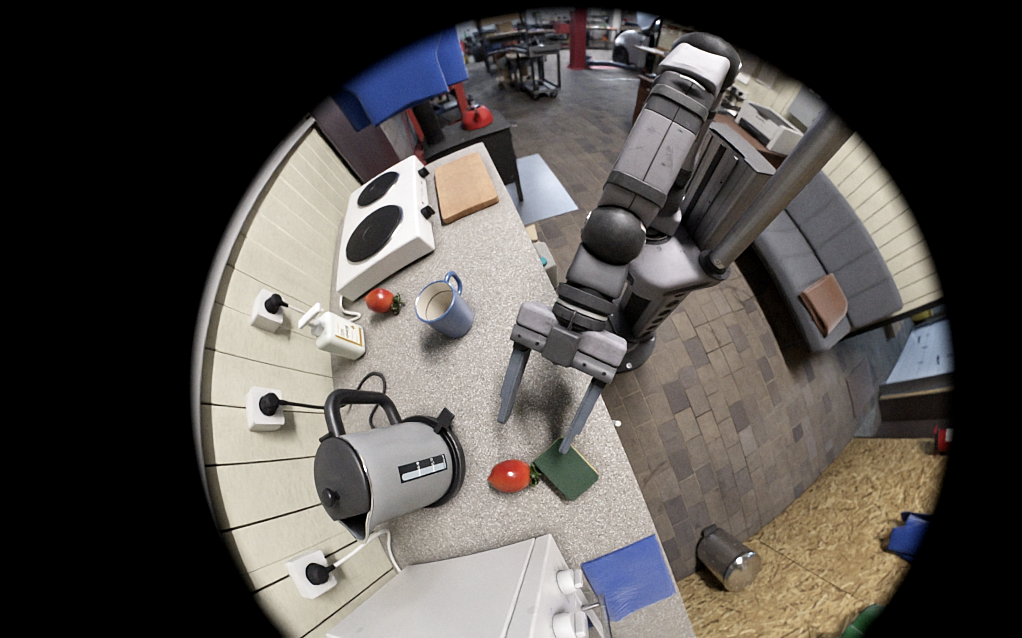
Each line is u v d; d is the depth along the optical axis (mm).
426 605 215
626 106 1768
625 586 371
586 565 381
